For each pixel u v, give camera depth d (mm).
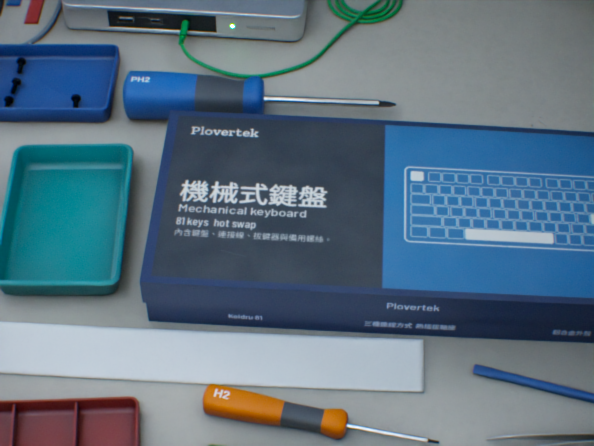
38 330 798
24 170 886
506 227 797
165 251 784
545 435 741
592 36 988
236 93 905
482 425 754
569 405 763
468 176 825
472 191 817
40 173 887
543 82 952
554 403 764
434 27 993
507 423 755
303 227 797
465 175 826
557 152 840
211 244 788
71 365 781
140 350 789
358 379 775
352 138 848
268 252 783
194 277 771
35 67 960
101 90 943
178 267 776
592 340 791
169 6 967
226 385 774
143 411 761
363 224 798
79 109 910
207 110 907
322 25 994
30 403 750
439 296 761
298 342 793
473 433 751
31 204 868
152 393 770
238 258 780
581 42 983
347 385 772
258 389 772
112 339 794
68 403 752
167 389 772
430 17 1001
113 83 934
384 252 783
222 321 800
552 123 923
